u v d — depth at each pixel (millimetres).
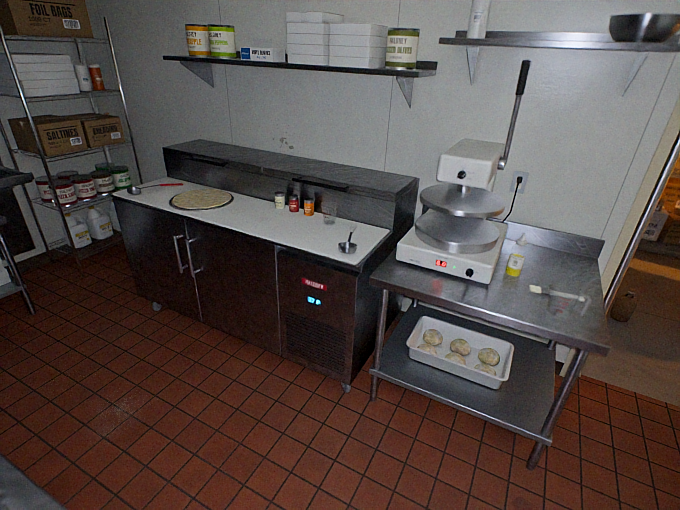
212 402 2121
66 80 2745
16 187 3023
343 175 2176
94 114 3209
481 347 2200
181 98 2907
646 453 1945
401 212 2101
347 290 1803
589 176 1889
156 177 3426
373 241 1908
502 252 2001
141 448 1866
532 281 1754
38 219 3219
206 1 2469
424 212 2314
